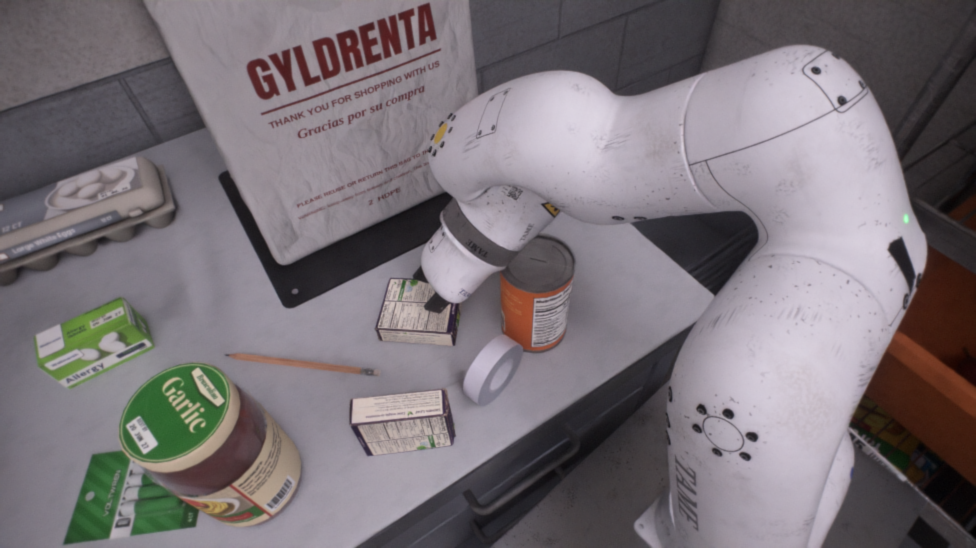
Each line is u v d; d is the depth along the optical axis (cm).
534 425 53.0
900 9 105.9
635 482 65.3
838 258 25.3
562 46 118.5
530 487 77.3
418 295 59.8
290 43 48.6
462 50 59.9
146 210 68.5
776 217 27.1
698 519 30.5
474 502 58.9
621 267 65.0
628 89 141.6
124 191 66.6
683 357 26.1
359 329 60.8
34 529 48.4
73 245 66.0
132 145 82.3
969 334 96.8
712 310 26.3
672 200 30.5
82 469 51.8
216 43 45.4
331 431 53.3
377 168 63.8
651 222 165.5
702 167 27.4
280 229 62.0
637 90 144.0
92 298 65.1
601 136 32.2
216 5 43.5
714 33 144.4
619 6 120.1
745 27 136.0
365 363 58.0
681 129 27.8
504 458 52.8
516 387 55.6
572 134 31.6
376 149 61.8
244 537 47.4
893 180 25.0
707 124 26.6
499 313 61.5
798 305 23.8
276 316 62.4
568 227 69.5
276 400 55.7
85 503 49.6
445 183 41.5
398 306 59.1
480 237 44.4
